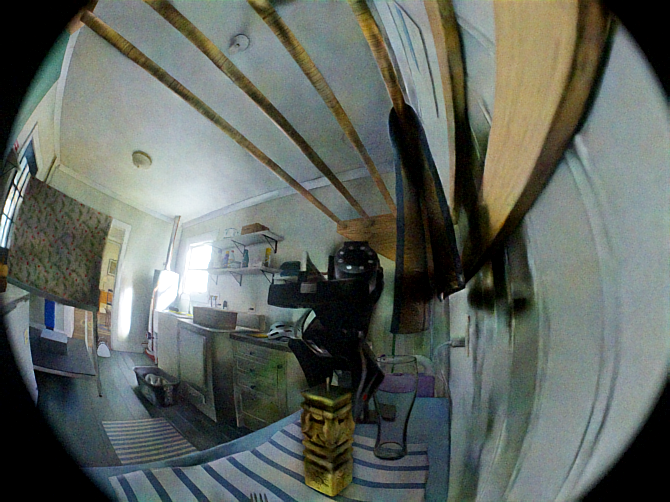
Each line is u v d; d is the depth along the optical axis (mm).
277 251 2398
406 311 212
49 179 945
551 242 97
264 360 1400
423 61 416
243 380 1428
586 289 59
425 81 529
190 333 1592
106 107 890
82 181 1609
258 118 1524
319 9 728
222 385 1450
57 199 646
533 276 127
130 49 109
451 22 125
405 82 1205
